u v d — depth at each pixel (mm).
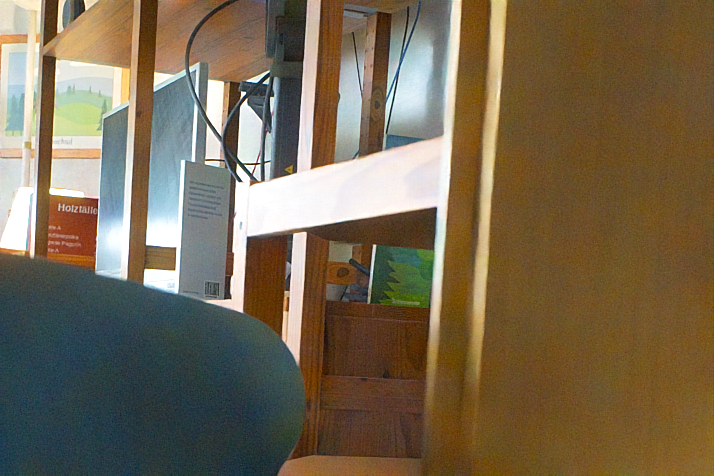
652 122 834
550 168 821
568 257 829
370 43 2702
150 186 2916
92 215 3617
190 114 2674
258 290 1384
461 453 845
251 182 1370
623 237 837
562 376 836
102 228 3281
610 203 833
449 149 833
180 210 2465
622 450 850
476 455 827
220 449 731
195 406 652
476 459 828
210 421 690
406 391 1857
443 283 839
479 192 832
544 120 817
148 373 569
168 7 2747
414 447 1906
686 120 839
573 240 829
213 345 745
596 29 820
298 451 1789
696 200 846
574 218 828
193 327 720
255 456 878
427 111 2763
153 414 564
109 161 3235
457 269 841
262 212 1333
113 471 502
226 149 2049
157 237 2860
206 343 727
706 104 842
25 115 4373
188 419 634
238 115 3480
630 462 853
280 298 1393
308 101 1767
